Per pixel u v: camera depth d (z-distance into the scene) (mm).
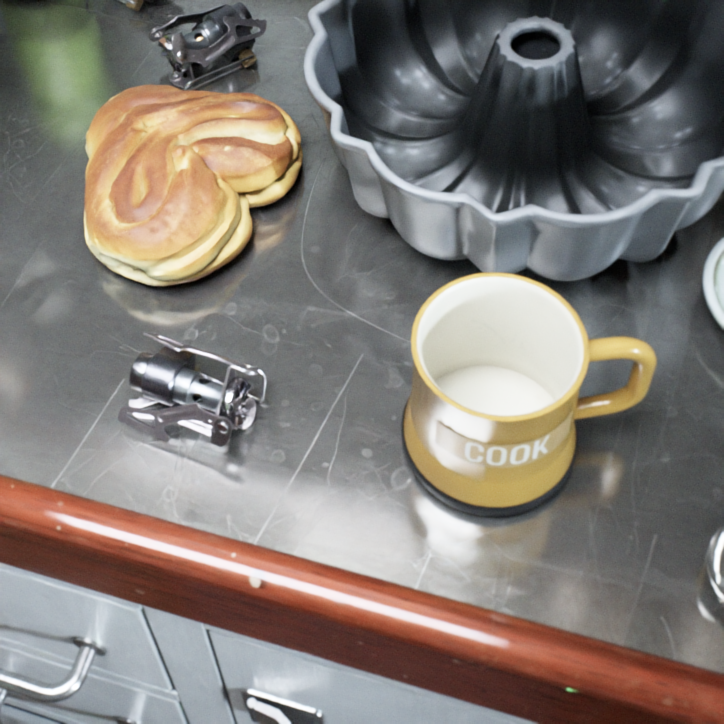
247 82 834
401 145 771
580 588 591
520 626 549
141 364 660
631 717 540
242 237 728
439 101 796
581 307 692
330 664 631
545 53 709
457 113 777
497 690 568
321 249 737
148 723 849
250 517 632
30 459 667
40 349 712
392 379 675
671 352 668
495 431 561
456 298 606
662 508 613
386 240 736
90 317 723
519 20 705
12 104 843
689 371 660
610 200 728
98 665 776
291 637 604
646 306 688
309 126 802
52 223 772
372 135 770
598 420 647
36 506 610
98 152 750
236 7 835
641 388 602
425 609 557
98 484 653
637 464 629
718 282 676
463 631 550
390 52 805
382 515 625
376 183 684
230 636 652
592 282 702
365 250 733
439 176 748
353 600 564
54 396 690
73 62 864
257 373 686
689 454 629
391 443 651
